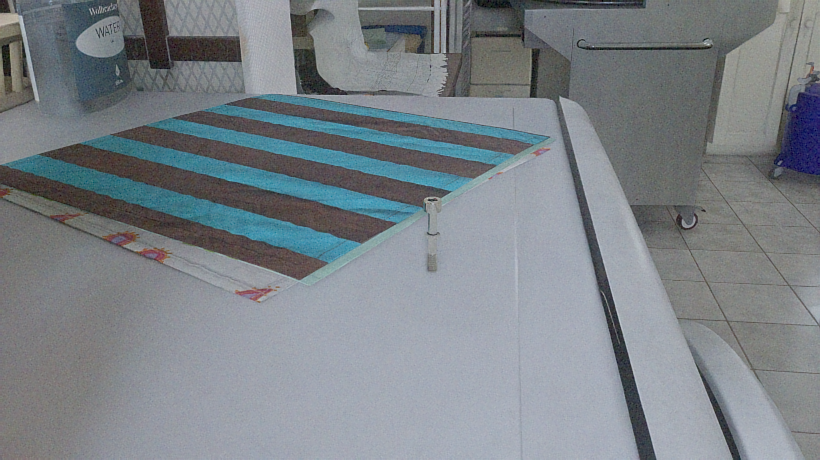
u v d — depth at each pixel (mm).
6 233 395
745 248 2649
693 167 2652
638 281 336
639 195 2705
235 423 246
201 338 295
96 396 261
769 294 2334
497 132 551
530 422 246
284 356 282
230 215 404
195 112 616
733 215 2931
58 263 360
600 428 243
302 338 294
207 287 335
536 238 383
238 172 471
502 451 231
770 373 1942
